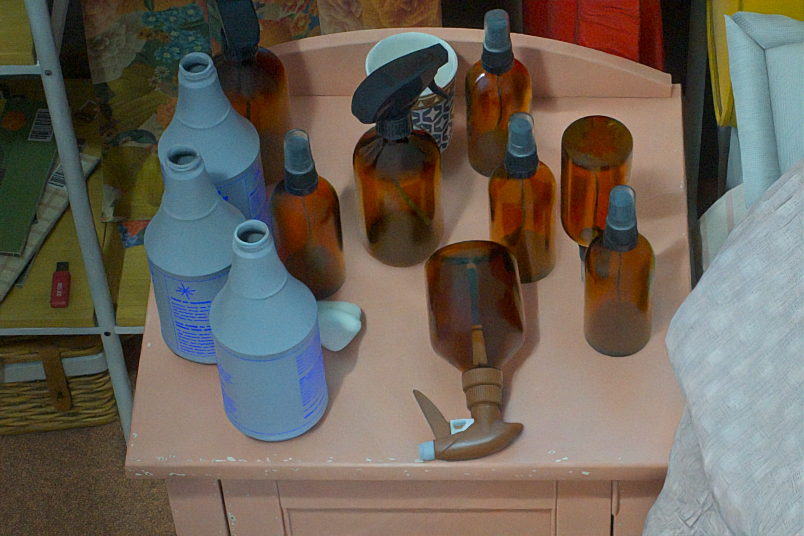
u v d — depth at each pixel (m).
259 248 1.768
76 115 2.646
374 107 1.888
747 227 1.867
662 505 1.922
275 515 2.006
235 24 1.939
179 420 1.927
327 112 2.150
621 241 1.890
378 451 1.915
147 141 2.516
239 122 1.935
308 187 1.920
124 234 2.535
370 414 1.938
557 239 2.063
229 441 1.916
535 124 2.148
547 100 2.168
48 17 2.137
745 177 1.930
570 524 2.026
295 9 2.347
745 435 1.793
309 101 2.158
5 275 2.473
